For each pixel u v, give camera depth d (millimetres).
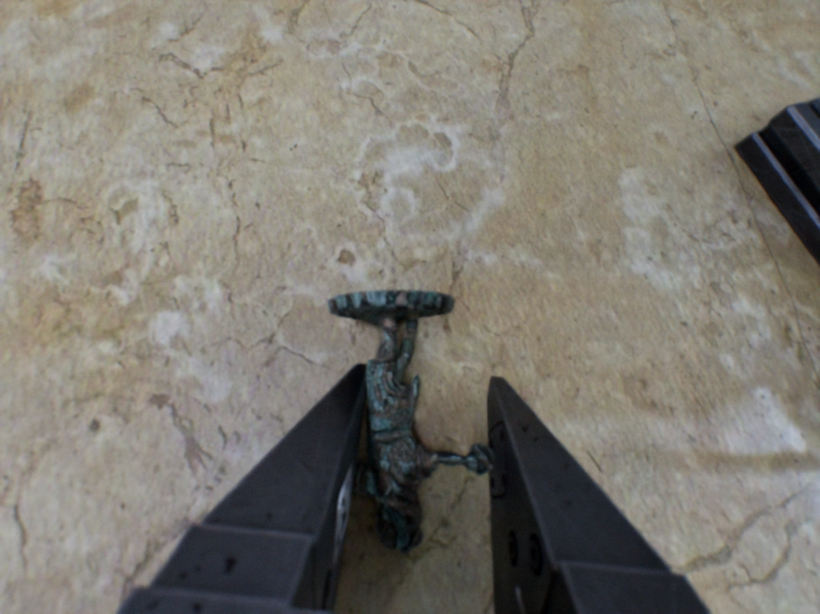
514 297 168
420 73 205
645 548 77
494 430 127
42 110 176
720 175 202
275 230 168
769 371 169
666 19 239
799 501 152
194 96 186
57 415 136
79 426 136
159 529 129
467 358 157
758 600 139
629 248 182
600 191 191
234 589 61
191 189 170
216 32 201
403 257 169
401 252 170
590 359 162
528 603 83
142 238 161
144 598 55
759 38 242
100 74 185
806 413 164
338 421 108
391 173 183
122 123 178
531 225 181
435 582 131
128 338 147
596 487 92
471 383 154
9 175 164
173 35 197
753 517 148
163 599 56
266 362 149
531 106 205
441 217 178
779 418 162
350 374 133
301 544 69
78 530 126
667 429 156
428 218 177
